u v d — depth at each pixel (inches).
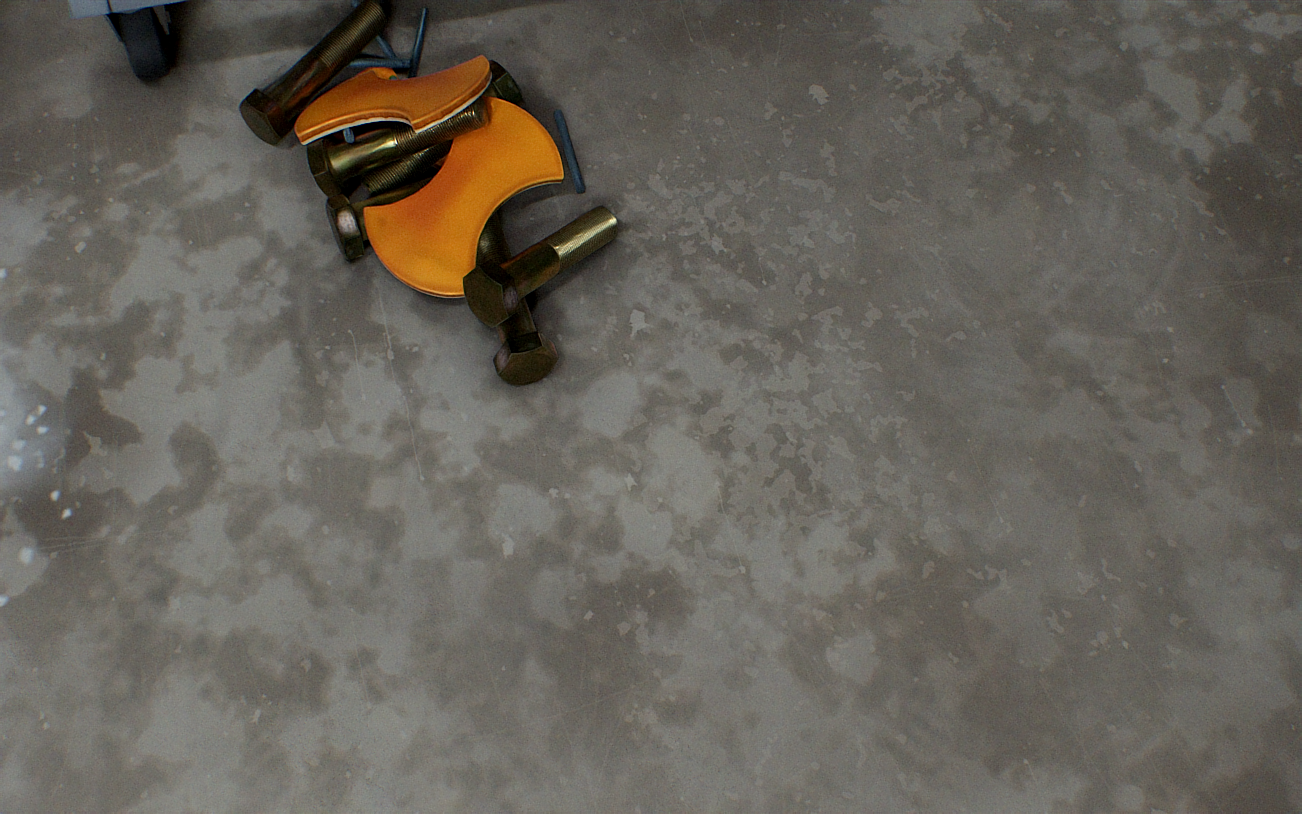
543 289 43.41
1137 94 47.98
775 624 39.10
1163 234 45.51
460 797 36.61
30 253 43.02
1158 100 47.91
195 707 37.27
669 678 38.27
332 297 42.90
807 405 42.13
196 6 47.53
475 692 37.83
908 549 40.28
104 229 43.53
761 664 38.58
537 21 48.01
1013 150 46.67
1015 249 44.96
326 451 40.67
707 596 39.35
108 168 44.52
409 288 43.18
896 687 38.49
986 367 43.02
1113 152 46.85
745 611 39.22
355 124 43.28
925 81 47.75
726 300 43.58
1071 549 40.54
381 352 42.16
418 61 46.81
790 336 43.13
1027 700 38.52
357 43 45.84
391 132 42.93
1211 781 37.81
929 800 37.20
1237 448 42.25
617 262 43.97
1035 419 42.32
